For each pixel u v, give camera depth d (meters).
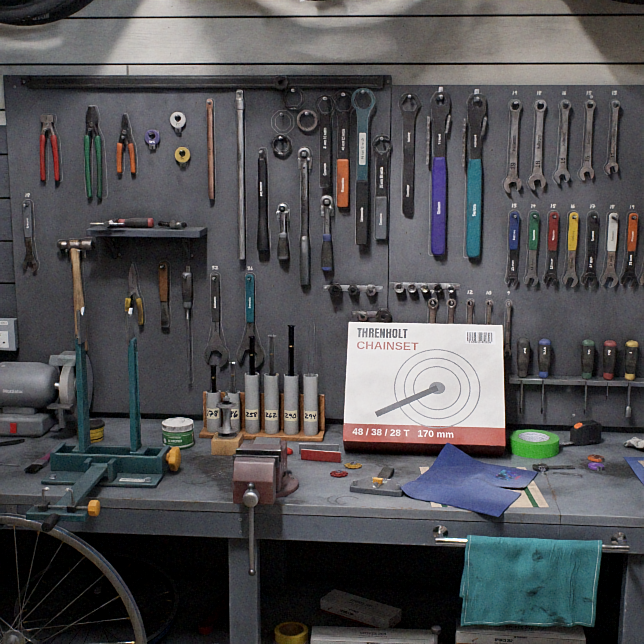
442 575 2.825
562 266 2.605
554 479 2.340
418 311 2.662
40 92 2.635
